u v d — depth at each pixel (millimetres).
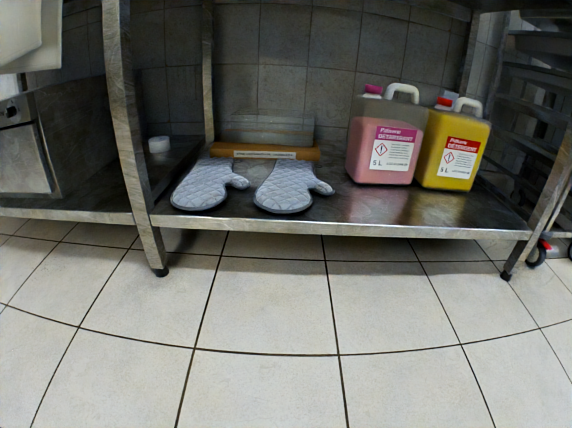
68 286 575
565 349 468
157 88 1007
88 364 416
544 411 347
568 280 699
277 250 789
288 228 573
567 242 919
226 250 772
